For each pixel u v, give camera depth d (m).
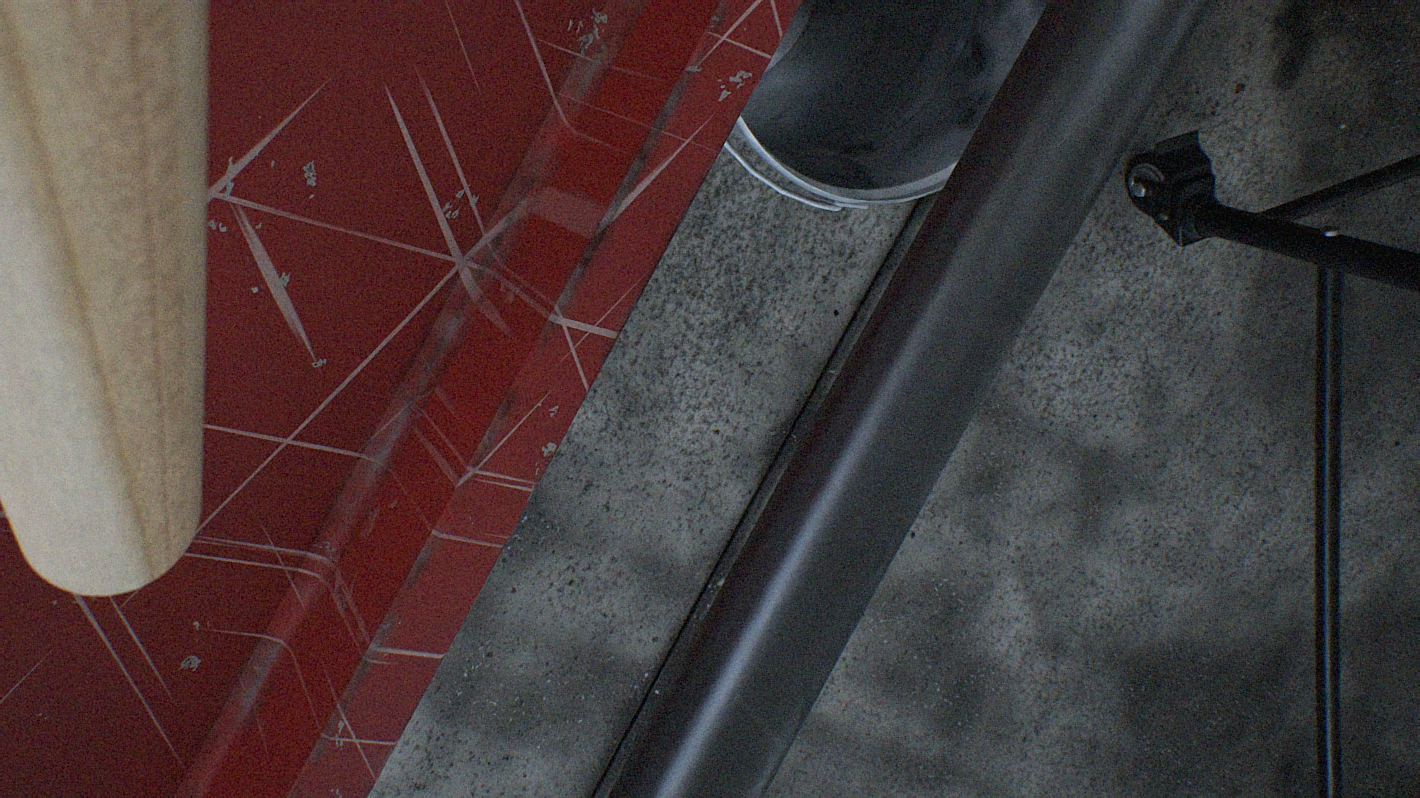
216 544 0.206
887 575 1.273
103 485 0.068
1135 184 1.231
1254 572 1.489
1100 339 1.305
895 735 1.331
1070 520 1.353
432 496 0.194
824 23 1.057
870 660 1.292
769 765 0.235
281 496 0.208
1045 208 0.228
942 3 0.955
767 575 0.234
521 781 1.160
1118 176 1.260
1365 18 1.334
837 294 1.164
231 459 0.203
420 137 0.202
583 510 1.115
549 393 0.191
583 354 0.191
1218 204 1.187
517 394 0.189
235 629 0.211
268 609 0.212
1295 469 1.472
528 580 1.111
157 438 0.066
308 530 0.211
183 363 0.062
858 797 1.332
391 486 0.207
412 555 0.192
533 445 0.192
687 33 0.191
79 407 0.058
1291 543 1.502
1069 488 1.341
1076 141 0.227
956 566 1.306
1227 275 1.352
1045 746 1.424
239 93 0.190
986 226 0.229
